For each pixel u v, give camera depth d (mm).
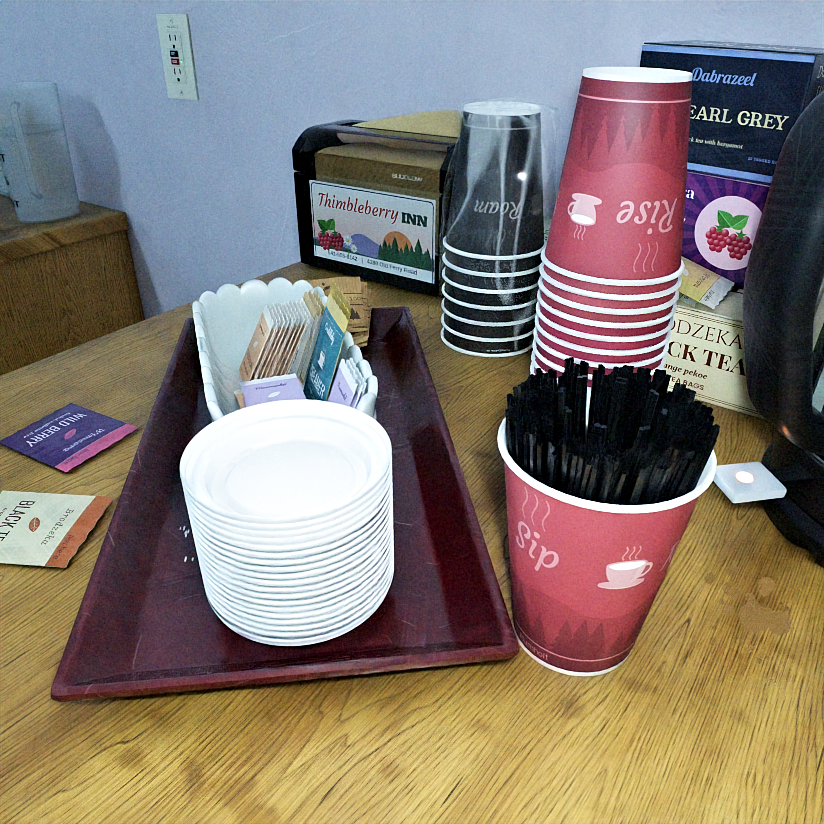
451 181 659
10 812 266
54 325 1206
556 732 299
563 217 416
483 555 361
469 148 544
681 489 261
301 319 508
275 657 328
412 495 436
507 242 562
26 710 306
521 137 531
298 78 882
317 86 870
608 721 303
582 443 257
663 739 295
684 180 398
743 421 519
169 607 356
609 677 323
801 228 291
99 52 1103
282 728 301
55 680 293
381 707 310
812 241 288
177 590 366
